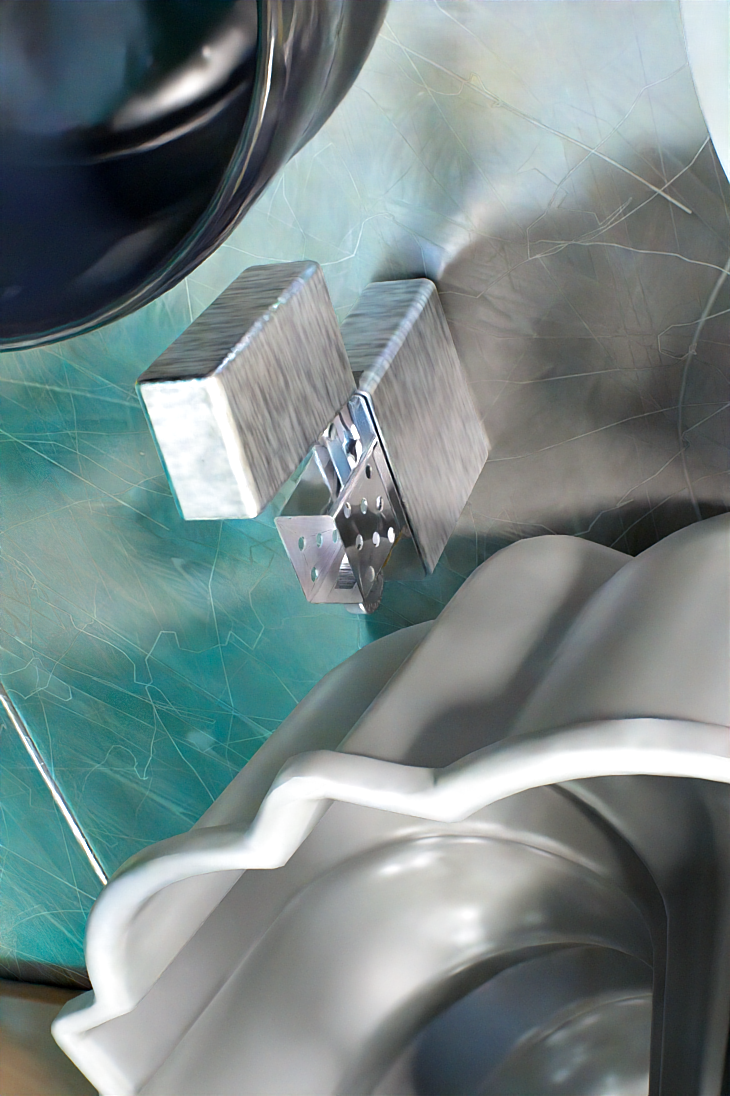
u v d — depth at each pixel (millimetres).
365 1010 389
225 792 288
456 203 286
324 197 294
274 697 379
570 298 291
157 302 320
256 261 307
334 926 385
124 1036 318
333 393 262
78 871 449
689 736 212
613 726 217
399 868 384
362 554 273
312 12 191
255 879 349
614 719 227
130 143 262
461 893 390
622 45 258
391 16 268
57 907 464
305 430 254
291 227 300
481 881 387
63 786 427
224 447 237
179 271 213
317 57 199
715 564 256
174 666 383
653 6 252
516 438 313
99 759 414
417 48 270
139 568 367
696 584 252
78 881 452
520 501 322
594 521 319
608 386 299
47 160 266
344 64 218
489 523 328
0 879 465
